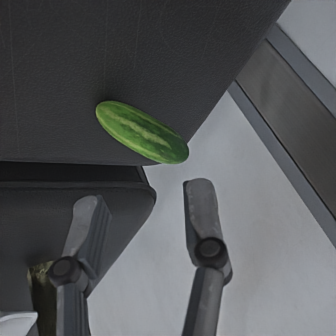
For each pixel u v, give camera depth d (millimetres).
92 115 227
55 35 179
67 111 218
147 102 234
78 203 179
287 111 348
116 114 210
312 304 327
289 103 347
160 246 507
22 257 298
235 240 400
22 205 256
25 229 271
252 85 382
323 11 327
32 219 265
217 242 143
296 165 341
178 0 188
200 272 137
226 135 415
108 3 176
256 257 377
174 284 481
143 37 197
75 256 158
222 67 234
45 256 309
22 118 211
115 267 603
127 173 312
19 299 353
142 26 192
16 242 279
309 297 329
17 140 223
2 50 176
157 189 517
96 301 652
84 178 287
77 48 189
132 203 302
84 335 139
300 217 339
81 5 173
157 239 513
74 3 171
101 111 214
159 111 245
